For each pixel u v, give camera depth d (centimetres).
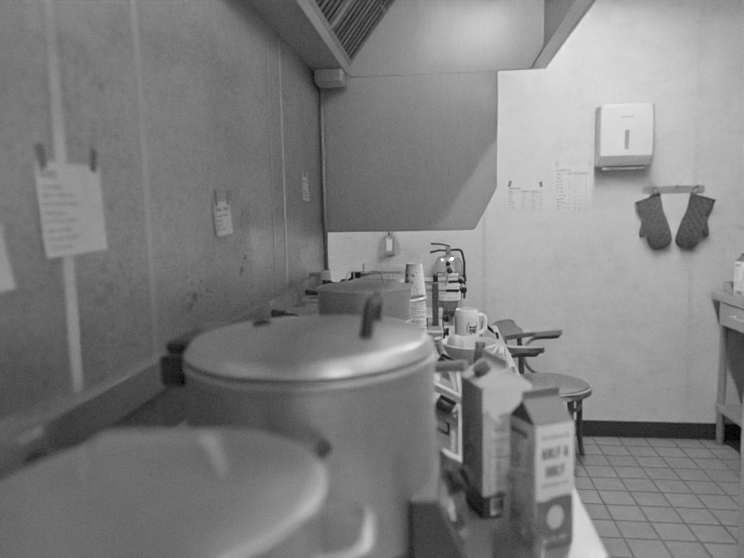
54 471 49.2
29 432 71.9
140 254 107.8
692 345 374.2
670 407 379.7
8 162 75.7
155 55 114.4
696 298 371.0
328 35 217.4
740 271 341.4
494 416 101.5
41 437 73.9
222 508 42.2
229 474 47.2
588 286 376.9
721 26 353.4
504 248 379.7
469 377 106.3
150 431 47.6
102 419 90.4
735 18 352.3
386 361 74.6
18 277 77.2
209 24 141.2
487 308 384.9
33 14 80.8
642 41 358.6
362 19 240.6
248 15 169.9
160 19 116.7
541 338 368.8
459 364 113.8
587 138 367.5
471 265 383.0
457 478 92.1
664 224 363.8
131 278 104.6
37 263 80.7
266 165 185.6
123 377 97.1
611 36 360.0
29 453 71.4
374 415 73.8
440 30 260.8
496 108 261.8
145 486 45.2
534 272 379.4
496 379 101.3
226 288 150.3
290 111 216.0
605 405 383.7
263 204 182.1
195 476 46.8
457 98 263.0
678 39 356.5
